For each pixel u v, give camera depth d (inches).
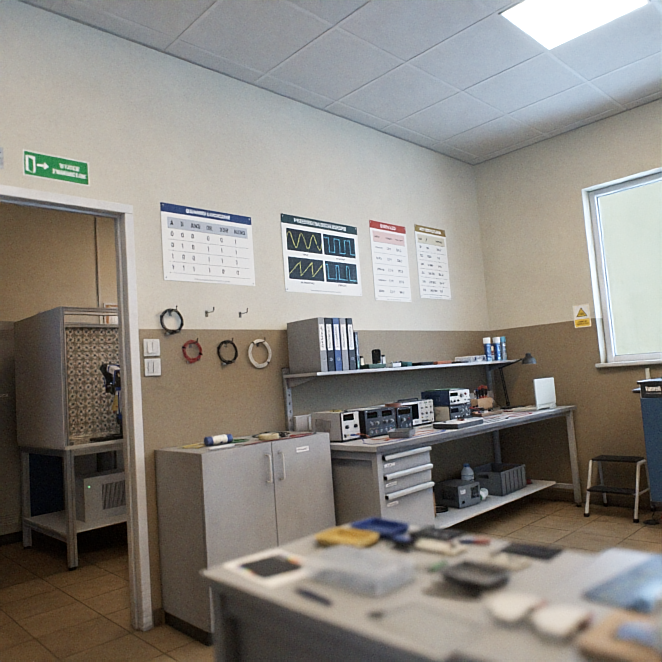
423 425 152.66
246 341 132.63
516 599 35.82
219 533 102.30
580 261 182.77
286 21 118.09
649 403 148.63
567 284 185.75
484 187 207.74
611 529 151.37
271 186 143.00
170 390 118.19
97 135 113.40
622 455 173.34
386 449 117.36
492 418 157.52
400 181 179.59
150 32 118.37
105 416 197.81
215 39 122.47
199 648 99.96
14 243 207.70
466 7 117.70
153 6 110.36
